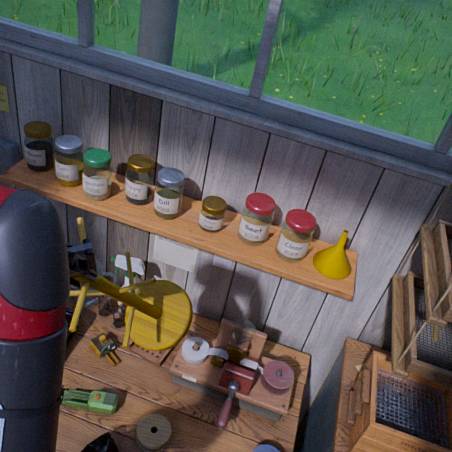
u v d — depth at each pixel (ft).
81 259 2.381
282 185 3.893
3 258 1.352
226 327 4.169
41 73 3.936
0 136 4.468
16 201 1.393
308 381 5.250
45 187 3.961
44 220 1.421
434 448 3.253
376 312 4.391
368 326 4.520
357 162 3.587
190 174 4.093
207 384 4.156
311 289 4.457
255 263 3.727
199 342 4.355
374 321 4.462
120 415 4.023
